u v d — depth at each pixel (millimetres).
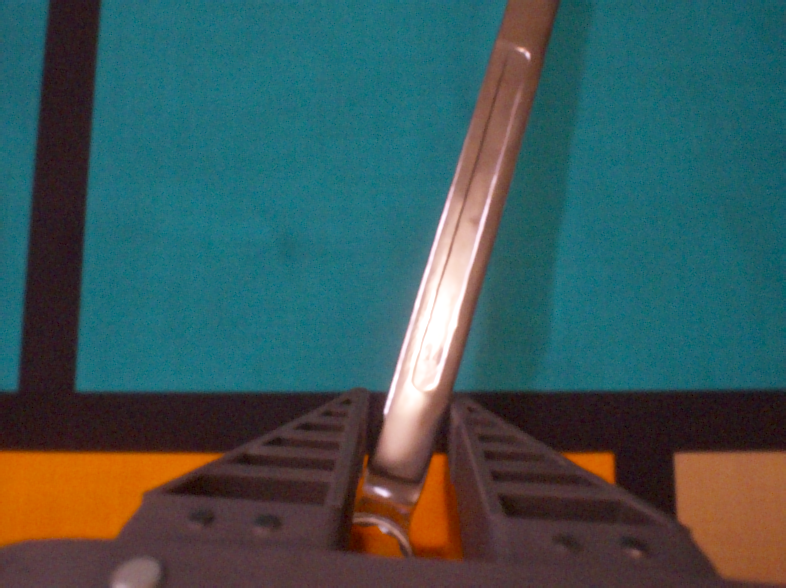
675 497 171
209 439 175
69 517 173
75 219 185
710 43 188
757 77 186
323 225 183
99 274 182
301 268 181
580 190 183
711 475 171
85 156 187
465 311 154
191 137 187
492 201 161
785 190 181
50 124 189
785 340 176
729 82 186
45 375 179
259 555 69
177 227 184
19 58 192
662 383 175
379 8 191
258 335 179
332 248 182
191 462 175
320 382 177
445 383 150
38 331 180
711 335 176
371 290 180
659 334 177
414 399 148
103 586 63
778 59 187
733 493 170
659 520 93
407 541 160
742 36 188
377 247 182
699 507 170
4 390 178
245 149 186
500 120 167
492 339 177
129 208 185
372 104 187
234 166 186
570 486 104
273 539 83
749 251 179
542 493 101
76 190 186
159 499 91
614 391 175
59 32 193
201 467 103
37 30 193
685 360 175
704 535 169
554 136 185
